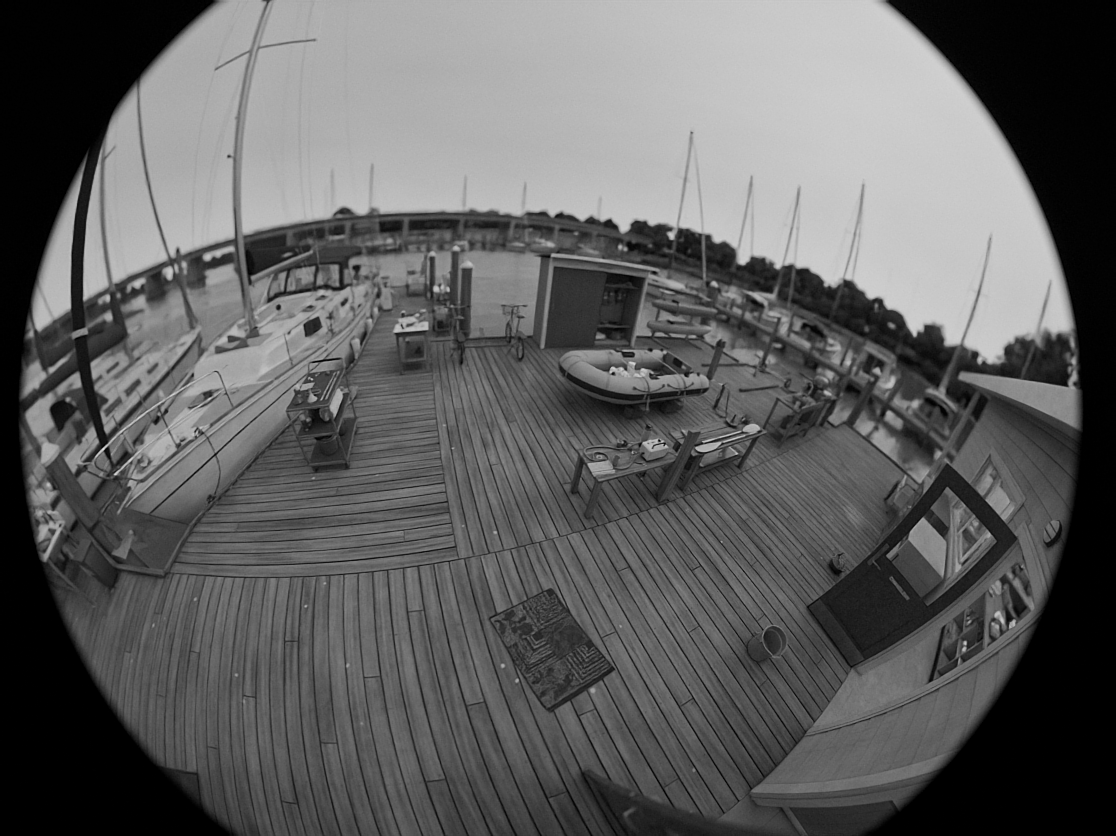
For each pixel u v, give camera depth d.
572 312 6.757
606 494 3.411
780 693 1.383
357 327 6.585
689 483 3.683
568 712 1.468
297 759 0.653
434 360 5.907
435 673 1.593
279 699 0.977
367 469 3.213
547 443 4.093
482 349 6.664
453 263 9.586
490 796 0.864
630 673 1.740
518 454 3.837
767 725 1.168
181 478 1.797
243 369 3.442
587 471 3.713
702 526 3.079
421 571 2.312
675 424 4.885
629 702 1.534
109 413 1.935
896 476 4.112
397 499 2.940
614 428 4.578
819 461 4.377
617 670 1.767
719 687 1.559
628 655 1.873
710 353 8.762
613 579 2.489
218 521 1.978
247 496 2.394
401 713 1.264
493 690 1.563
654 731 1.316
